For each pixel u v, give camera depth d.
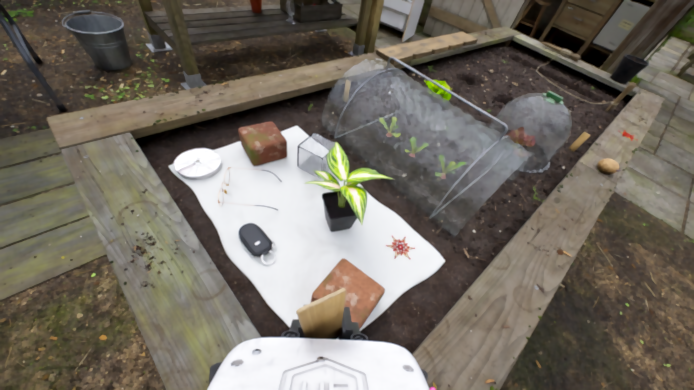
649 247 1.663
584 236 0.712
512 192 0.884
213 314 0.443
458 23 3.142
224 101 0.806
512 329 0.516
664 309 1.390
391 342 0.530
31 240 1.063
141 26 2.299
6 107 1.470
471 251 0.705
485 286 0.565
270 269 0.577
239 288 0.544
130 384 0.845
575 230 0.721
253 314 0.518
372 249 0.653
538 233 0.689
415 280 0.621
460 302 0.532
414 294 0.602
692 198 2.111
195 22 1.935
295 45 2.594
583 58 4.034
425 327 0.560
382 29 3.306
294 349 0.142
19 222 1.097
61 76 1.715
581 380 1.093
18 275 0.978
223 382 0.117
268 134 0.752
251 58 2.285
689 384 1.165
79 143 0.615
